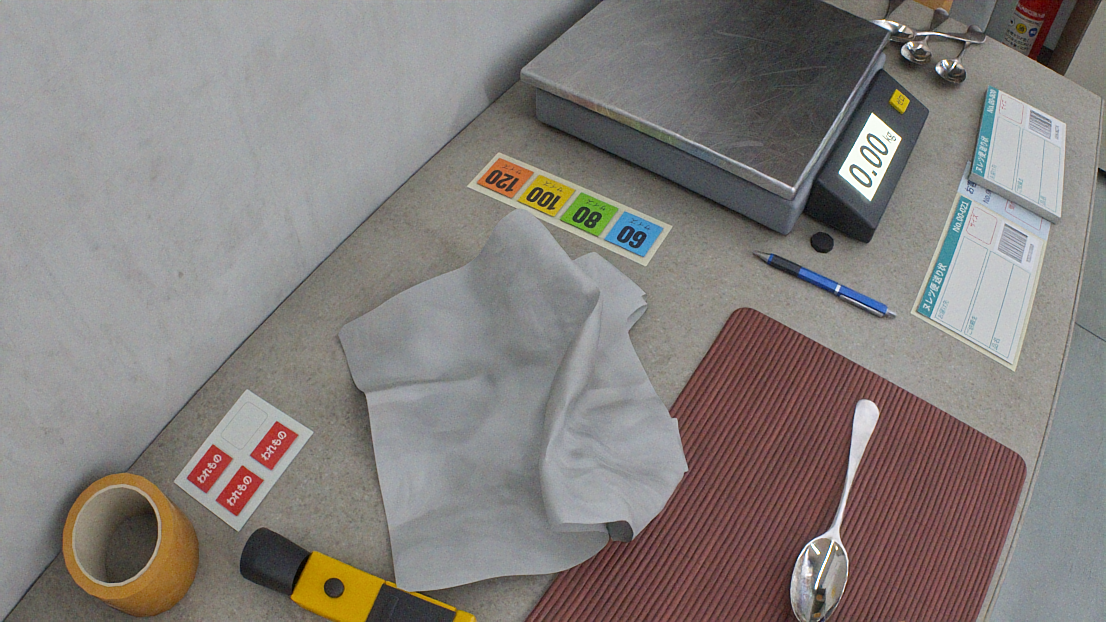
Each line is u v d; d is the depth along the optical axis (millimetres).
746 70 736
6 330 410
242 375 624
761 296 674
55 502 507
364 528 554
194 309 572
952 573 528
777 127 689
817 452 588
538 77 724
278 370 628
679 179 730
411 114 704
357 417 605
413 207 729
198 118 485
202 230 541
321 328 652
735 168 665
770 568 536
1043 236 725
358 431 598
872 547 543
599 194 739
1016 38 2023
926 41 896
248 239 592
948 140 802
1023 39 2012
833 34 781
